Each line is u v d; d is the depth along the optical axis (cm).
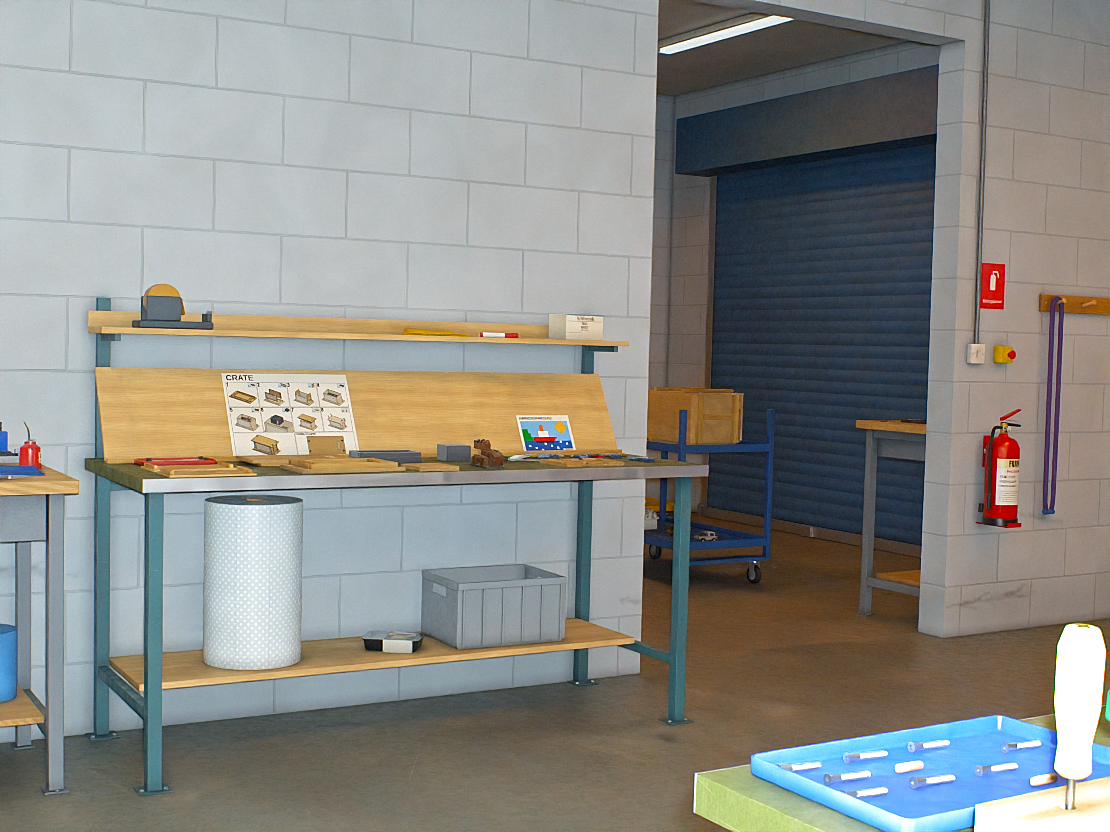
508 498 510.2
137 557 444.6
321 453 453.7
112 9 431.1
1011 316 634.2
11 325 421.7
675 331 1108.4
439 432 477.9
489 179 499.2
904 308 886.6
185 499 451.3
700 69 998.3
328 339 472.5
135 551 444.1
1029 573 649.6
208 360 452.5
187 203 446.3
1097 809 96.5
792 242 977.7
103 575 435.2
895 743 135.3
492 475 426.4
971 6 611.7
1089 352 661.9
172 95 441.9
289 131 461.7
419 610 494.9
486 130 497.5
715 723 472.6
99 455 434.1
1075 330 656.2
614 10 521.1
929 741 134.7
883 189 900.6
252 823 362.7
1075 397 658.7
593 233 521.9
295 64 461.4
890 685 532.4
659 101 1101.3
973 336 622.9
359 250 476.2
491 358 503.6
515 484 511.3
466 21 491.3
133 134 436.6
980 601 634.4
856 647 600.3
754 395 1014.3
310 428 455.7
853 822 114.2
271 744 434.6
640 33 527.3
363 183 475.6
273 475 394.3
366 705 484.7
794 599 713.8
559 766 419.9
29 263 423.3
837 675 547.2
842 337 934.4
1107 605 678.7
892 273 894.1
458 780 403.8
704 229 1075.2
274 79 458.1
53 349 428.2
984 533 633.2
